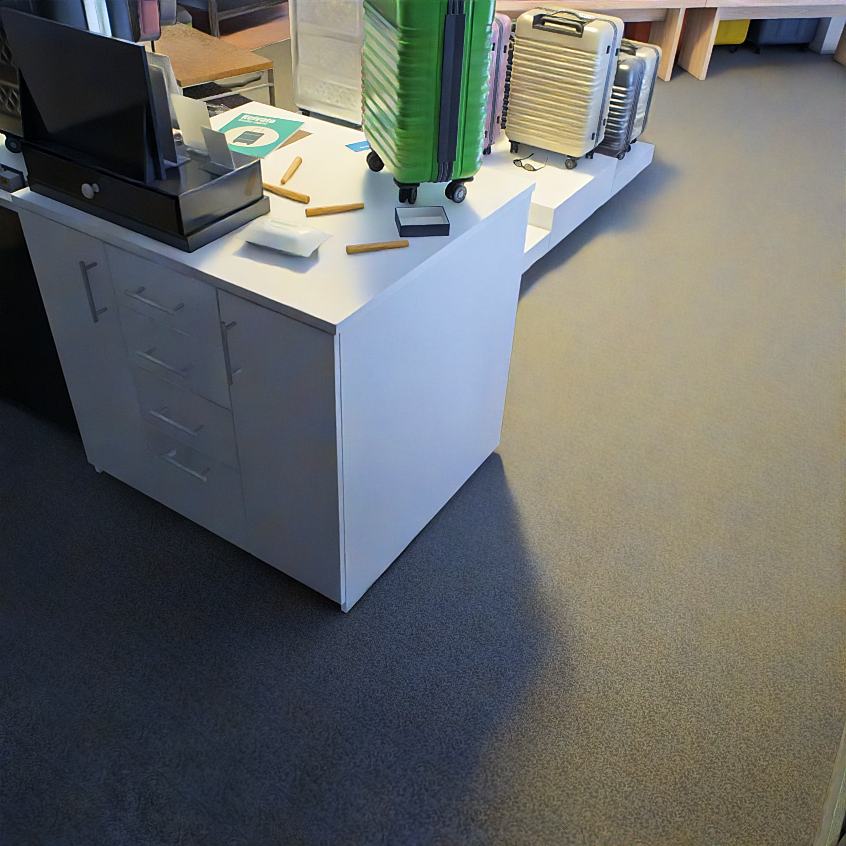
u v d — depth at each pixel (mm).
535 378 3265
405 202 2167
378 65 2053
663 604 2421
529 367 3321
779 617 2402
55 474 2744
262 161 2338
